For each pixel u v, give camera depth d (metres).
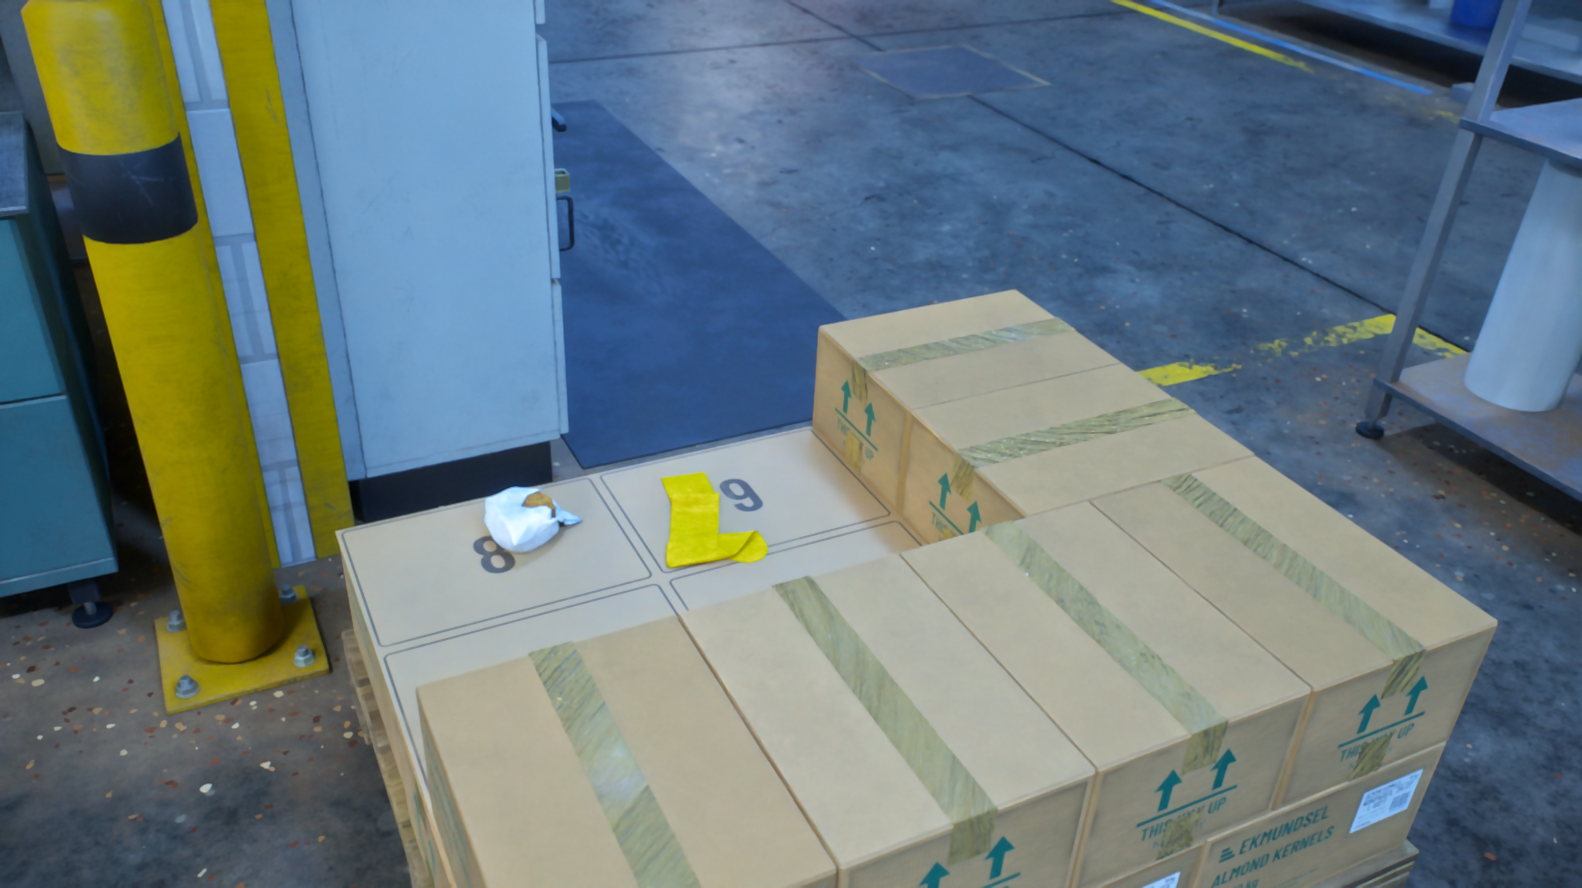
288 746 1.965
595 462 2.666
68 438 1.971
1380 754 1.541
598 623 1.720
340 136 2.085
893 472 1.950
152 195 1.677
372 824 1.845
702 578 1.813
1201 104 5.050
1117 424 1.855
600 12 5.861
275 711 2.027
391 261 2.225
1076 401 1.908
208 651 2.063
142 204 1.675
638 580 1.803
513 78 2.164
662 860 1.156
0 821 1.828
